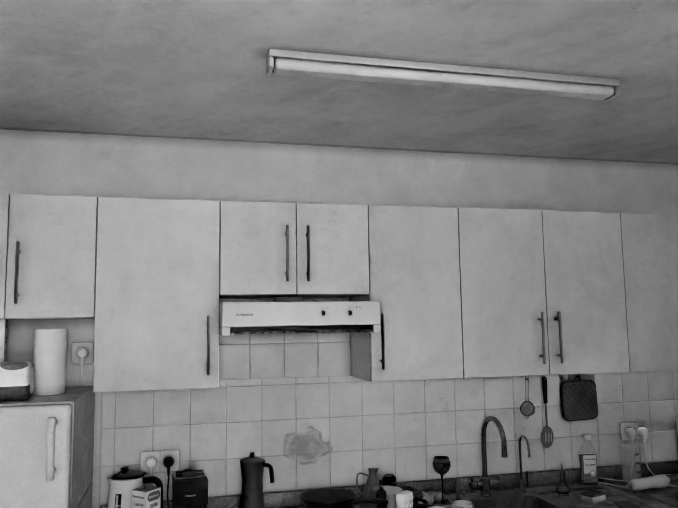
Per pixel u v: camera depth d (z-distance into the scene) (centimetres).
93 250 235.4
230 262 246.9
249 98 231.1
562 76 212.2
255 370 276.6
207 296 243.4
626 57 199.4
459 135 281.4
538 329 275.2
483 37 183.7
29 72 204.4
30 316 227.9
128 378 233.6
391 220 264.5
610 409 315.8
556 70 209.0
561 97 234.7
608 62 203.1
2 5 161.4
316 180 292.9
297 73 194.2
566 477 305.0
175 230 243.2
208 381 240.2
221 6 163.5
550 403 308.3
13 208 230.4
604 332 282.8
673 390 325.5
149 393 265.3
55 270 231.5
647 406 320.9
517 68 206.9
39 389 223.3
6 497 192.6
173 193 277.0
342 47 189.1
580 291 282.1
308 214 256.3
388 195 300.6
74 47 186.5
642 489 288.8
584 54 196.6
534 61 201.4
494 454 298.7
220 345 274.2
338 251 257.6
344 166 296.9
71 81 212.5
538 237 280.0
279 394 277.9
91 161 270.2
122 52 190.4
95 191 269.3
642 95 233.8
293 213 254.9
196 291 242.7
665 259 294.5
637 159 329.0
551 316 277.4
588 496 273.0
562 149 307.3
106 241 236.8
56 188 265.8
